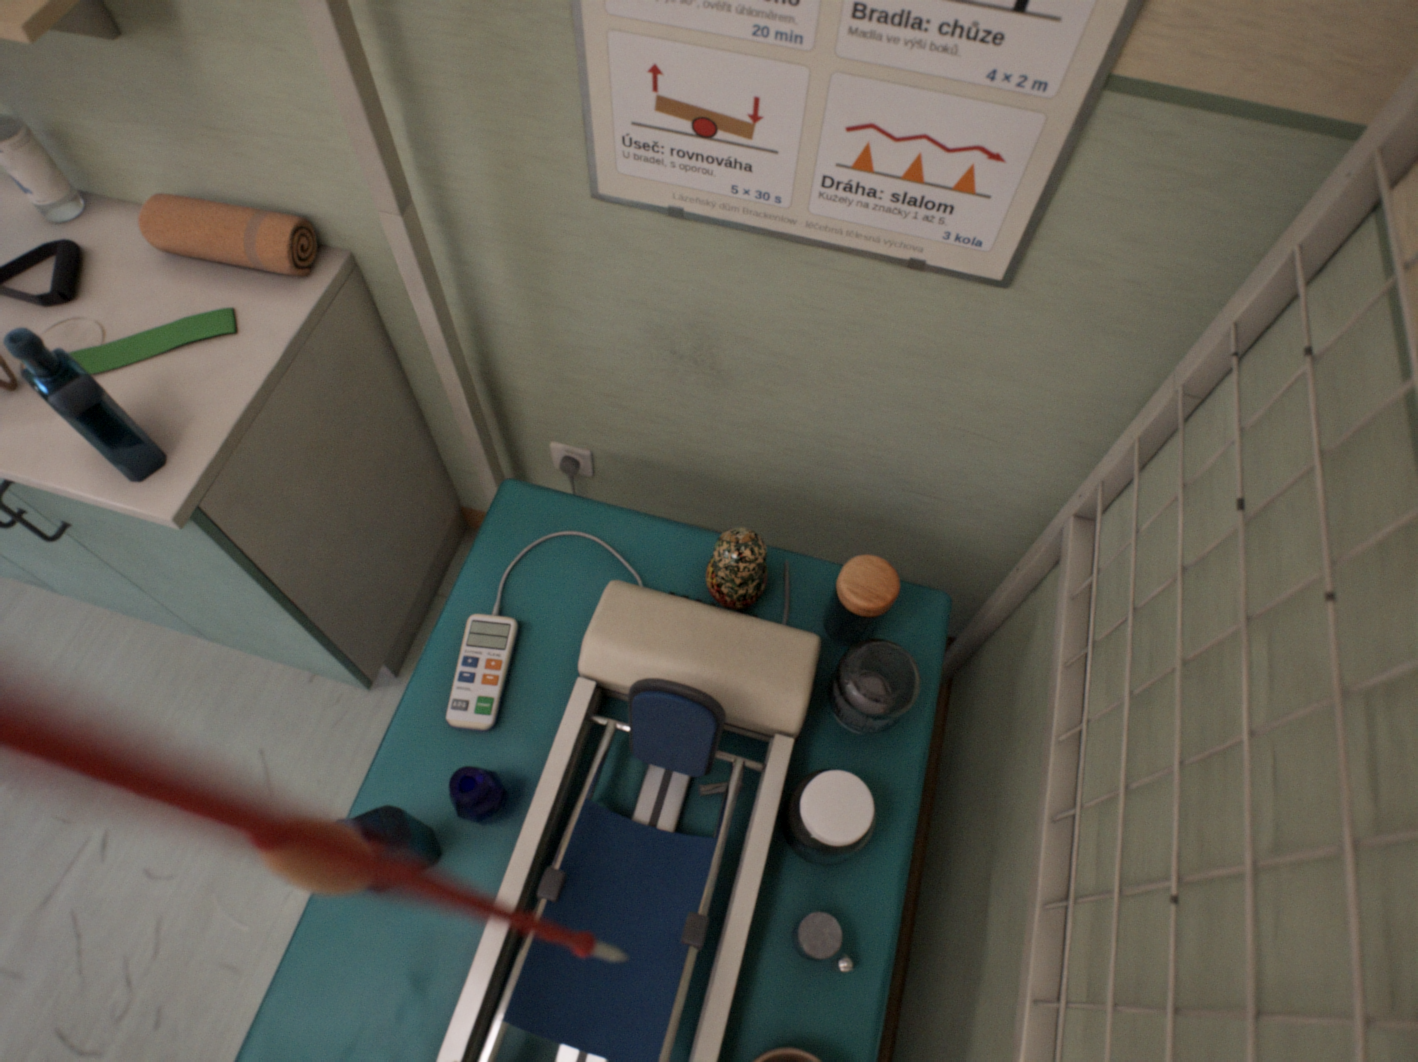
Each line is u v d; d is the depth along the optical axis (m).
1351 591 0.599
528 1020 0.893
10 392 1.132
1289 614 0.666
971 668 1.641
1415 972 0.458
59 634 1.874
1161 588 0.843
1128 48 0.723
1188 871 0.711
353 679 1.662
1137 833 0.817
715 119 0.894
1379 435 0.612
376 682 1.834
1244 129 0.752
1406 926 0.473
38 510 1.260
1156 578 0.927
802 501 1.518
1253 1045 0.525
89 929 1.588
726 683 1.077
